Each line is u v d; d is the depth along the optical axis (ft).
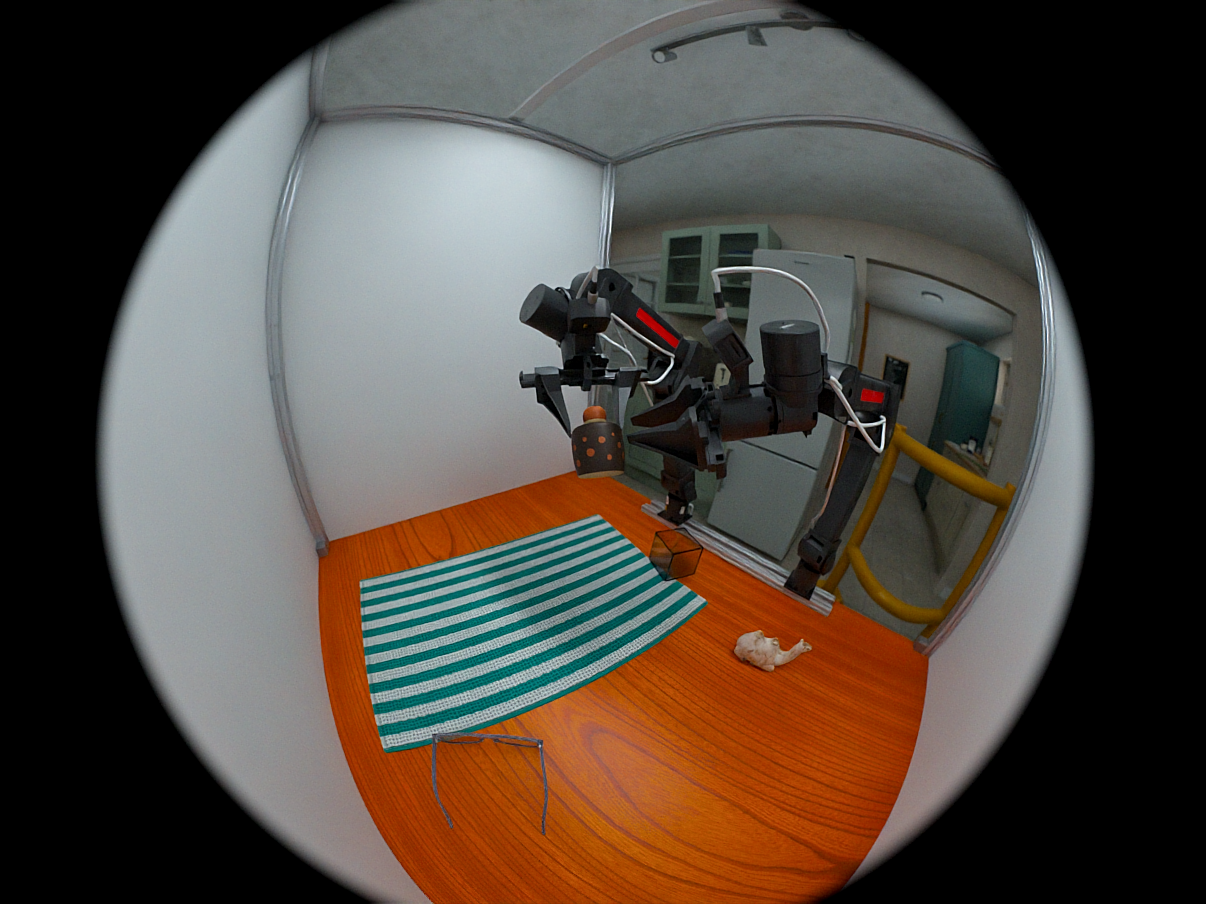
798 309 4.127
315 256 1.150
